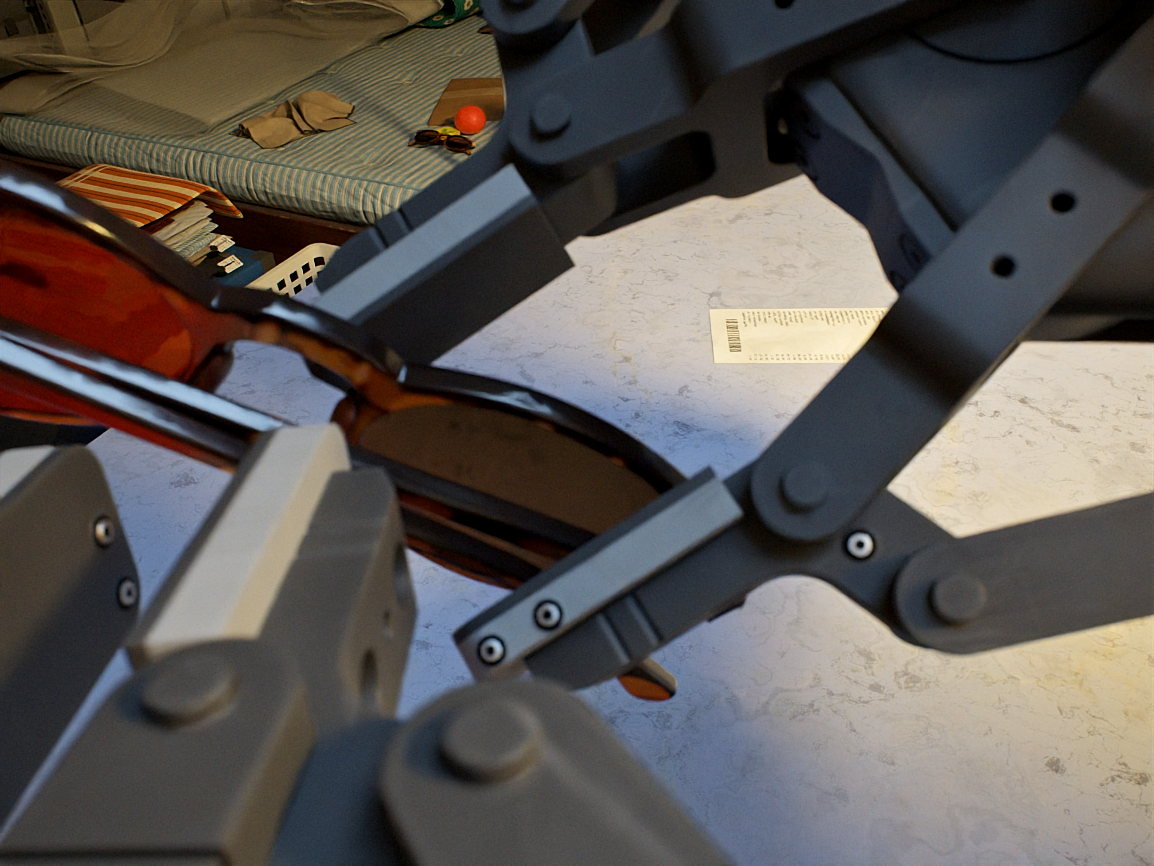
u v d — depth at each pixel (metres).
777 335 0.718
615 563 0.107
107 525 0.098
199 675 0.055
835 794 0.420
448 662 0.488
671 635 0.108
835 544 0.106
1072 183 0.098
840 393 0.104
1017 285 0.097
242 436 0.115
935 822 0.408
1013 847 0.398
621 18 0.141
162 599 0.067
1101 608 0.094
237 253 1.936
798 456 0.104
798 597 0.512
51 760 0.452
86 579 0.094
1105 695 0.454
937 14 0.111
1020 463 0.590
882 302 0.750
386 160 1.953
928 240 0.107
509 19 0.122
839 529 0.101
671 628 0.108
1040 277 0.097
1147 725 0.441
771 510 0.103
